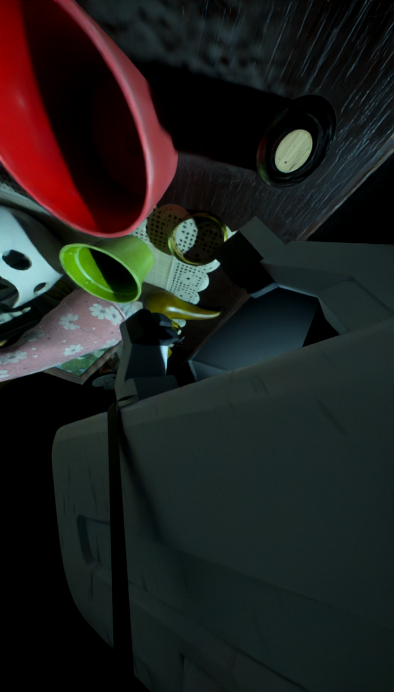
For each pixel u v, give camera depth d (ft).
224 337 2.400
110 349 1.624
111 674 2.087
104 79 0.403
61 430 0.267
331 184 0.493
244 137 0.452
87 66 0.367
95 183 0.540
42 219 0.785
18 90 0.346
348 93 0.369
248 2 0.314
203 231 0.679
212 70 0.379
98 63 0.362
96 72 0.385
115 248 0.635
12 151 0.389
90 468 0.197
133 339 0.229
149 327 0.229
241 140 0.458
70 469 0.227
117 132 0.477
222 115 0.429
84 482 0.202
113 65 0.249
